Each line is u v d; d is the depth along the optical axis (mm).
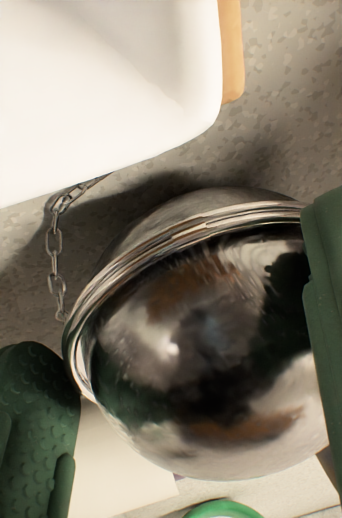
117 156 80
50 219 153
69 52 81
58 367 154
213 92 77
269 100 143
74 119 79
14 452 130
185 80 75
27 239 157
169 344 118
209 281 119
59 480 136
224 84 91
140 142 80
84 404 211
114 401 130
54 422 145
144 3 70
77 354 145
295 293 118
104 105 80
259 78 137
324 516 459
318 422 124
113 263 126
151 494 203
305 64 138
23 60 82
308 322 93
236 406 117
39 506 130
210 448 123
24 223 152
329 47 136
